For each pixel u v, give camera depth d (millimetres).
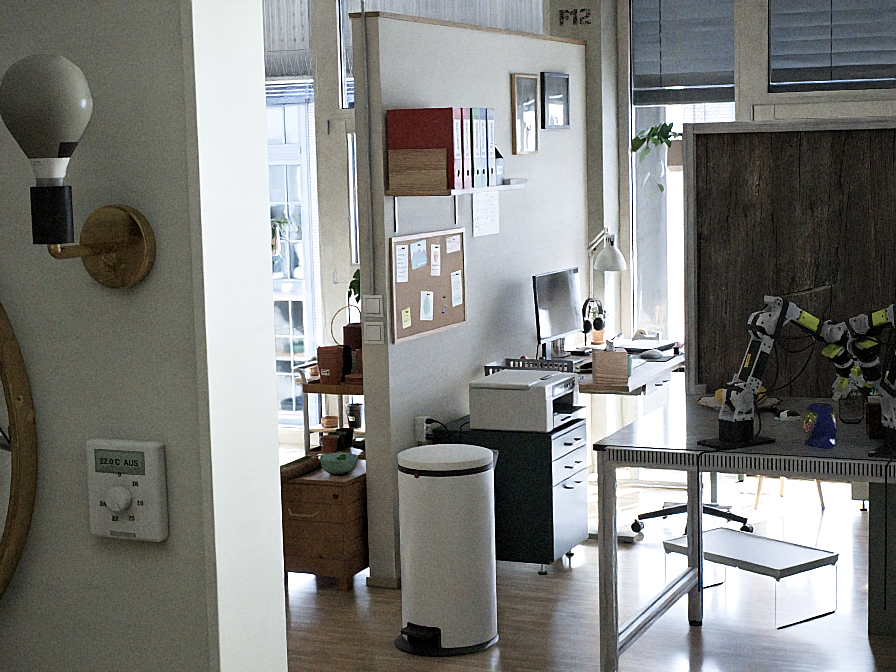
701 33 8701
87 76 1592
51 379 1653
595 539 7297
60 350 1644
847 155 5589
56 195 1481
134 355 1607
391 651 5754
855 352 4836
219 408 1588
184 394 1588
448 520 5662
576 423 6871
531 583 6595
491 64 7365
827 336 4982
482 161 6536
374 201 6410
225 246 1591
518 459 6668
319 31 9463
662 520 7629
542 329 7459
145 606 1638
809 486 8286
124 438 1624
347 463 6552
